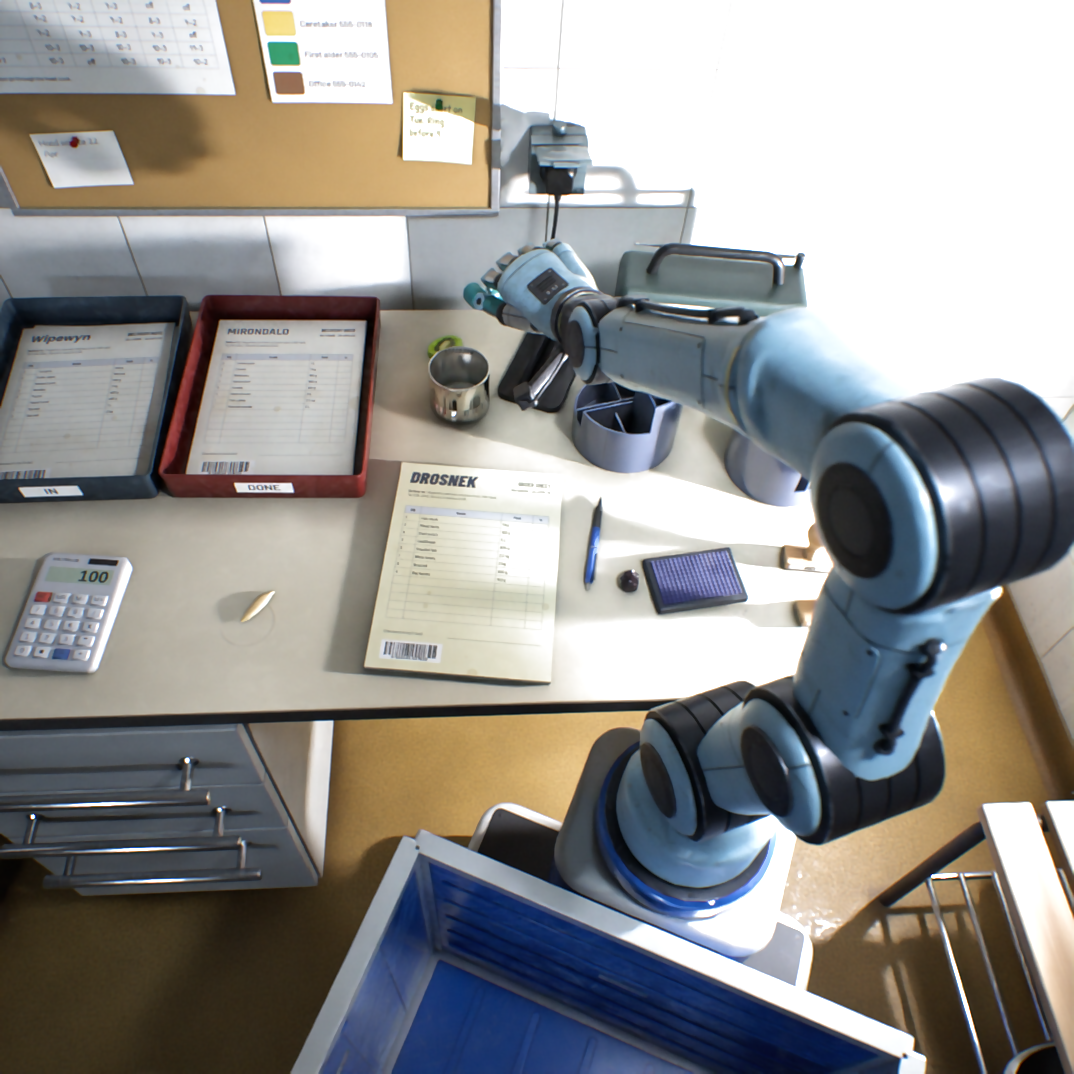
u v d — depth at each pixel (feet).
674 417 3.854
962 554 1.464
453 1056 4.314
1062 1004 3.821
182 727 3.402
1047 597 5.961
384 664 3.444
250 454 3.948
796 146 4.149
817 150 4.170
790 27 3.719
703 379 2.169
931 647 1.688
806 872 5.517
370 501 3.902
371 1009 3.490
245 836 4.368
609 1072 4.307
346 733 5.914
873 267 4.724
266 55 3.646
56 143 3.904
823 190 4.341
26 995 4.998
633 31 3.702
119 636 3.498
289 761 4.325
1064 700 5.813
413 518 3.831
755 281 4.043
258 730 3.703
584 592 3.682
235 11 3.514
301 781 4.622
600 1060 4.334
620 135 4.064
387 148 4.001
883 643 1.744
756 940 3.332
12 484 3.711
